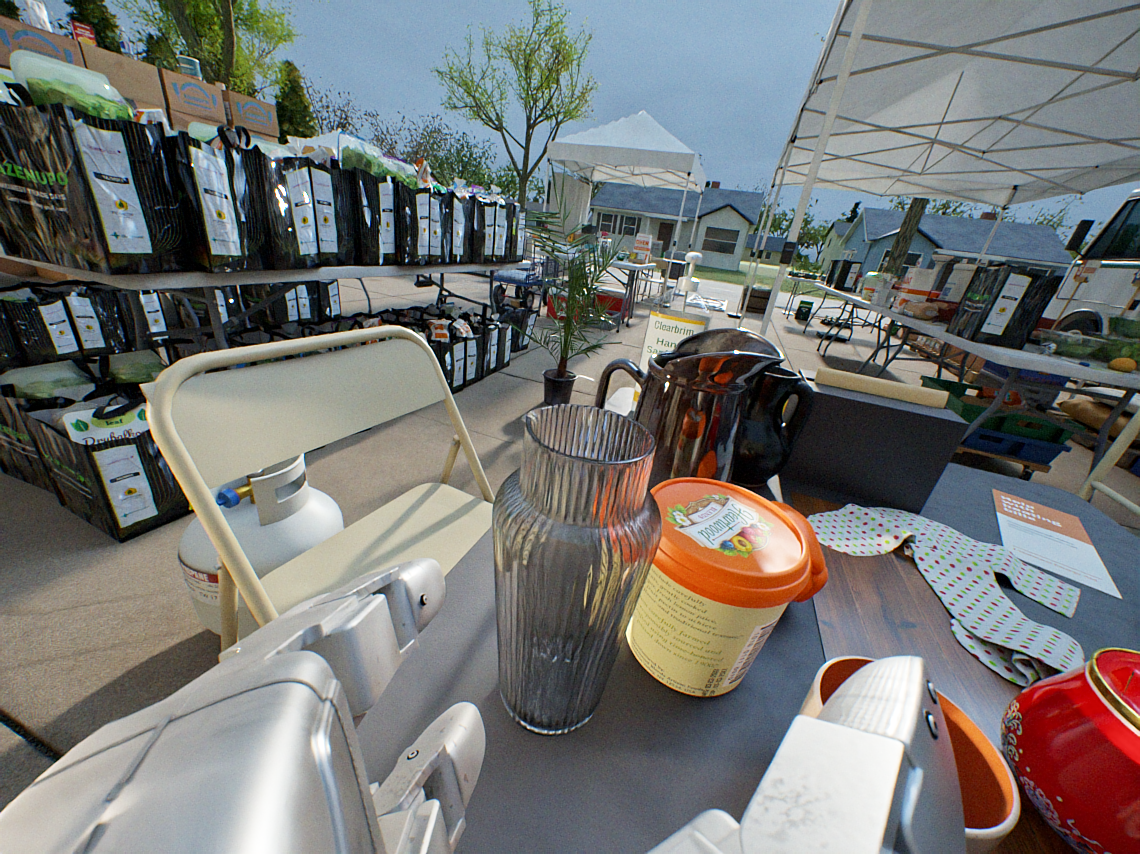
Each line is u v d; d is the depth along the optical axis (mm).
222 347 1504
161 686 915
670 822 227
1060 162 4768
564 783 237
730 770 253
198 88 4198
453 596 342
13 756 780
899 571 443
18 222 1057
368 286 5558
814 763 59
